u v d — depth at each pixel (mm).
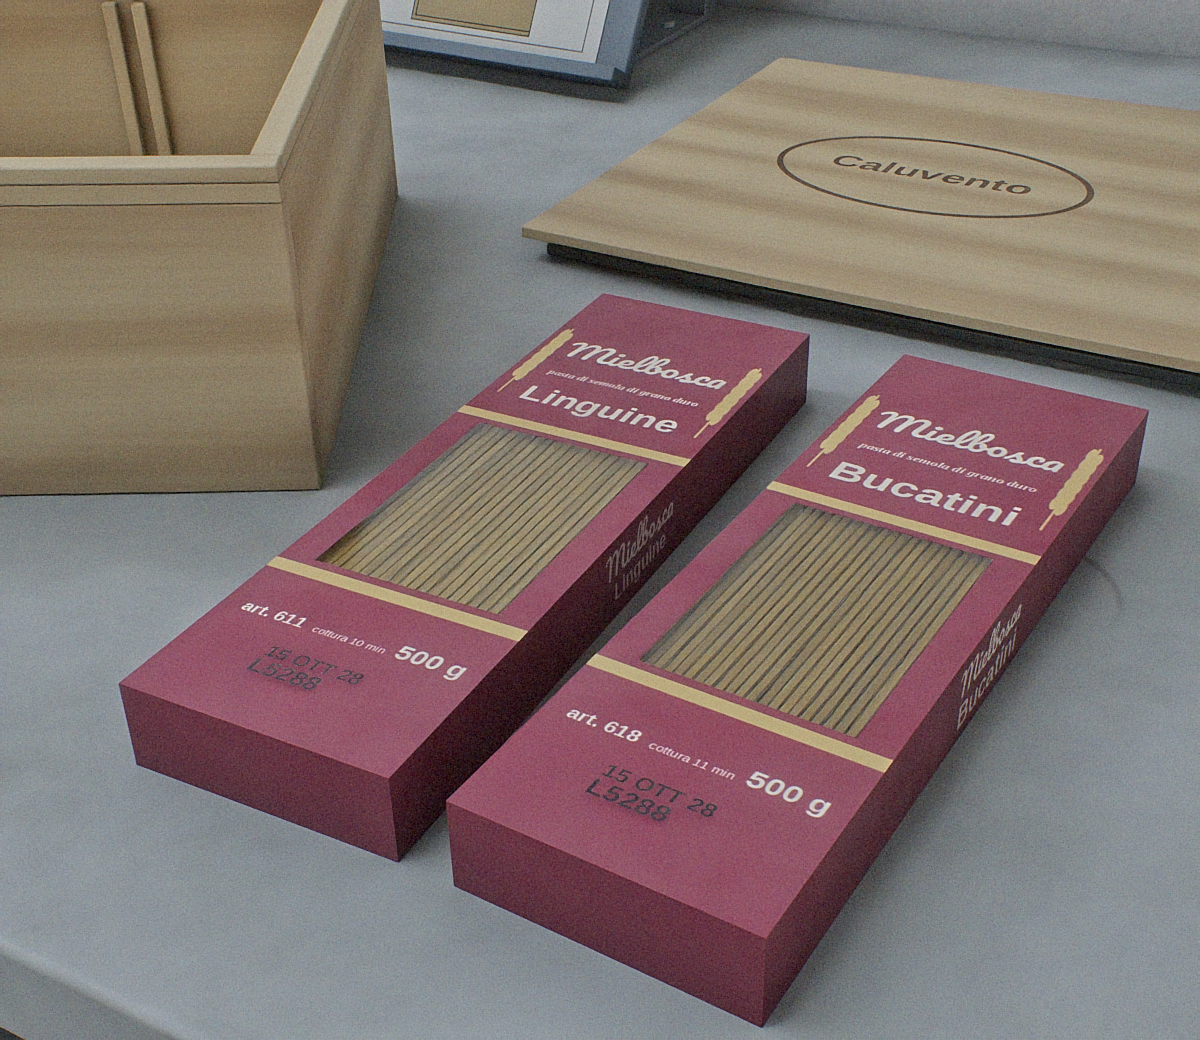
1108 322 619
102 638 496
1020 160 762
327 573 472
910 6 996
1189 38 927
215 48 749
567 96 912
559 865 378
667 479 511
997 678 467
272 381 542
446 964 384
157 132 765
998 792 429
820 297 656
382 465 579
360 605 459
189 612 506
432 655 438
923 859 409
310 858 415
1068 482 504
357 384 631
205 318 529
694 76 934
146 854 418
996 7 971
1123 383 614
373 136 714
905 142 787
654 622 448
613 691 423
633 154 785
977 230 696
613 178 759
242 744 419
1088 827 418
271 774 420
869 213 715
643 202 734
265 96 760
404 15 958
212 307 527
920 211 715
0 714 467
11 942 395
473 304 689
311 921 397
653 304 619
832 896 386
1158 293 639
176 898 405
